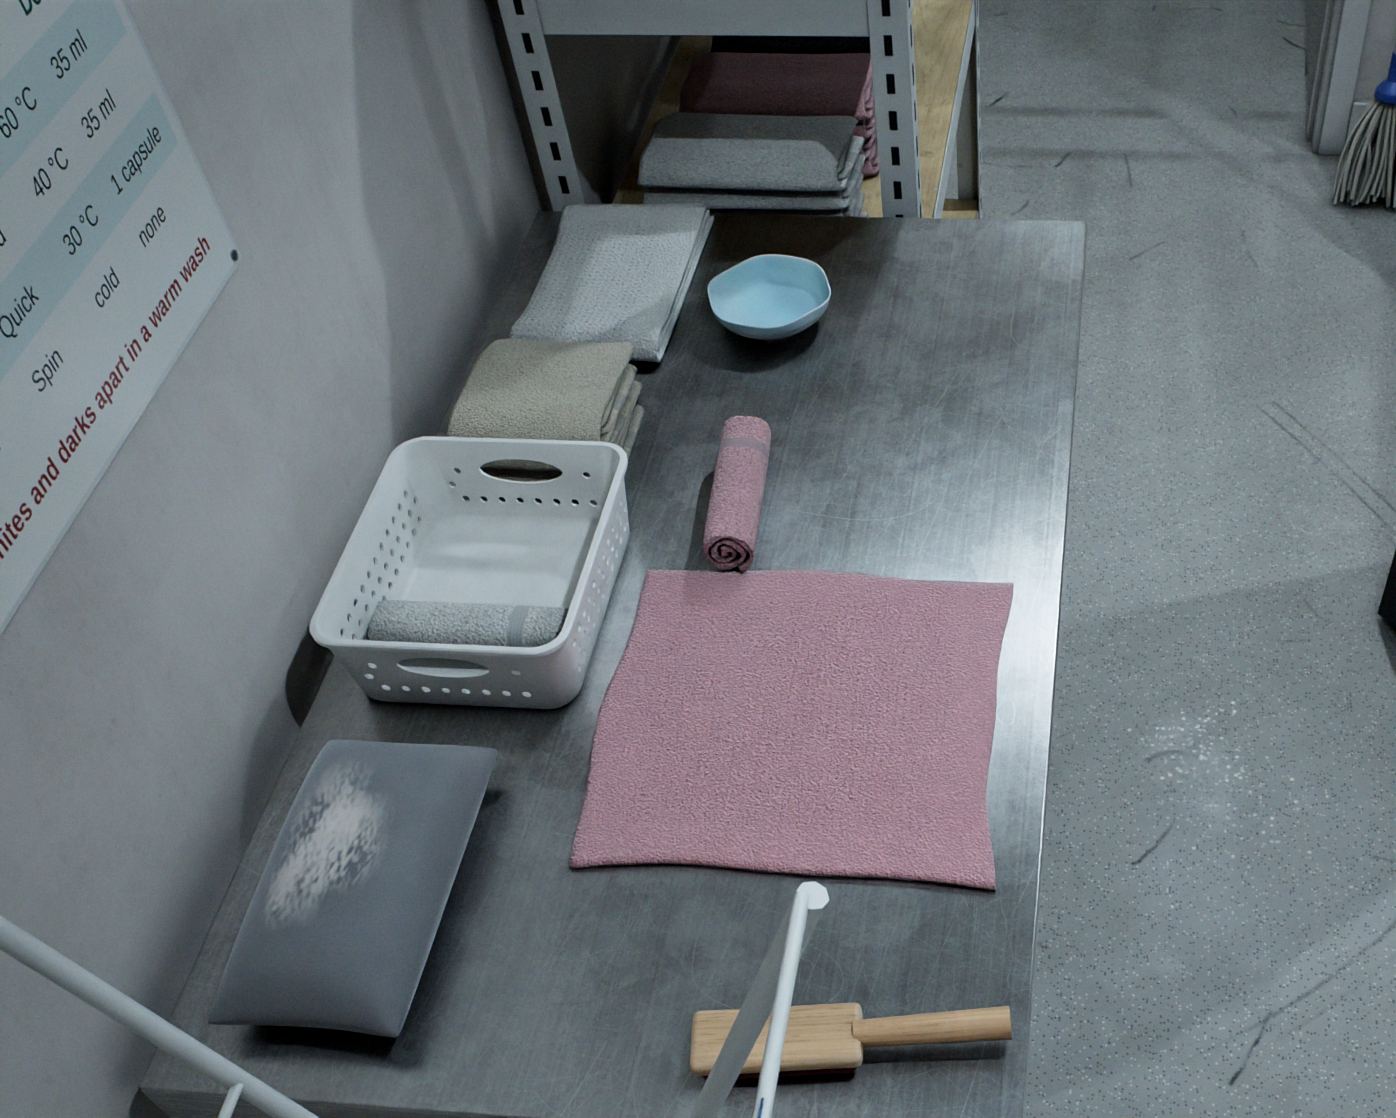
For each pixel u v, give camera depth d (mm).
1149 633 2386
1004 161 3220
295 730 1194
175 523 1019
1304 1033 1957
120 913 985
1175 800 2188
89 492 924
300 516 1181
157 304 978
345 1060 988
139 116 946
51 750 908
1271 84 3373
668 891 1058
